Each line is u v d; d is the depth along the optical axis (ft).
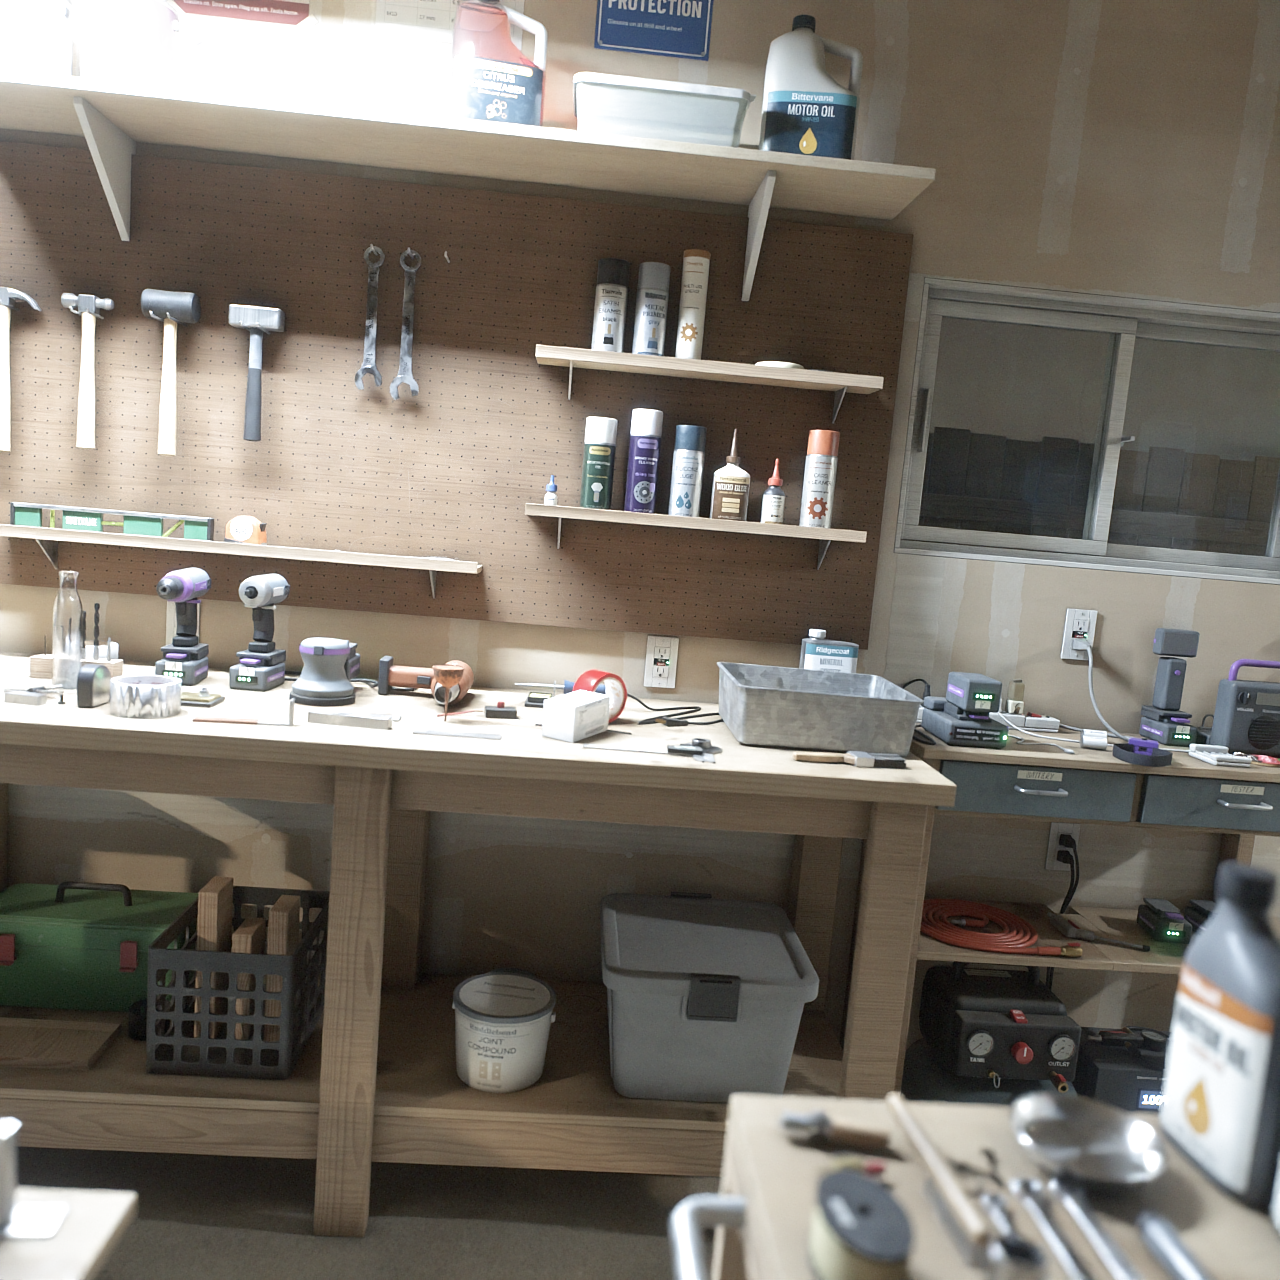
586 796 5.980
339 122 6.407
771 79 6.749
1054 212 7.506
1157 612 7.926
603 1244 6.234
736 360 7.448
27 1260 2.432
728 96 6.541
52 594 7.472
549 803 5.973
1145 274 7.597
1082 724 8.008
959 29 7.311
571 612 7.615
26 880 7.725
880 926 6.044
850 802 6.068
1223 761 7.014
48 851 7.706
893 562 7.768
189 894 7.463
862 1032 6.122
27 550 7.354
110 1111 6.067
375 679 7.636
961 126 7.396
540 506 7.159
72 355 7.204
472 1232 6.244
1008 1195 2.440
